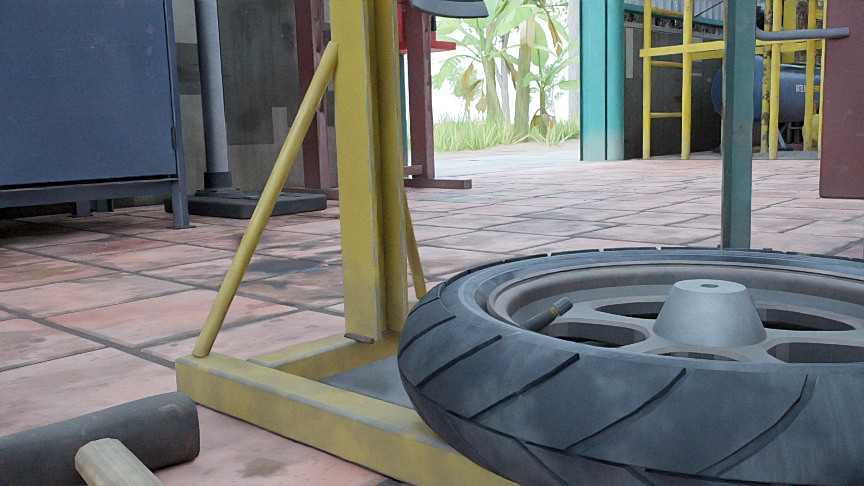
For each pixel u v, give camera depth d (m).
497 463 0.452
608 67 5.341
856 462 0.368
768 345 0.564
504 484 0.510
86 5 1.983
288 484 0.583
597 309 0.703
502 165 5.328
